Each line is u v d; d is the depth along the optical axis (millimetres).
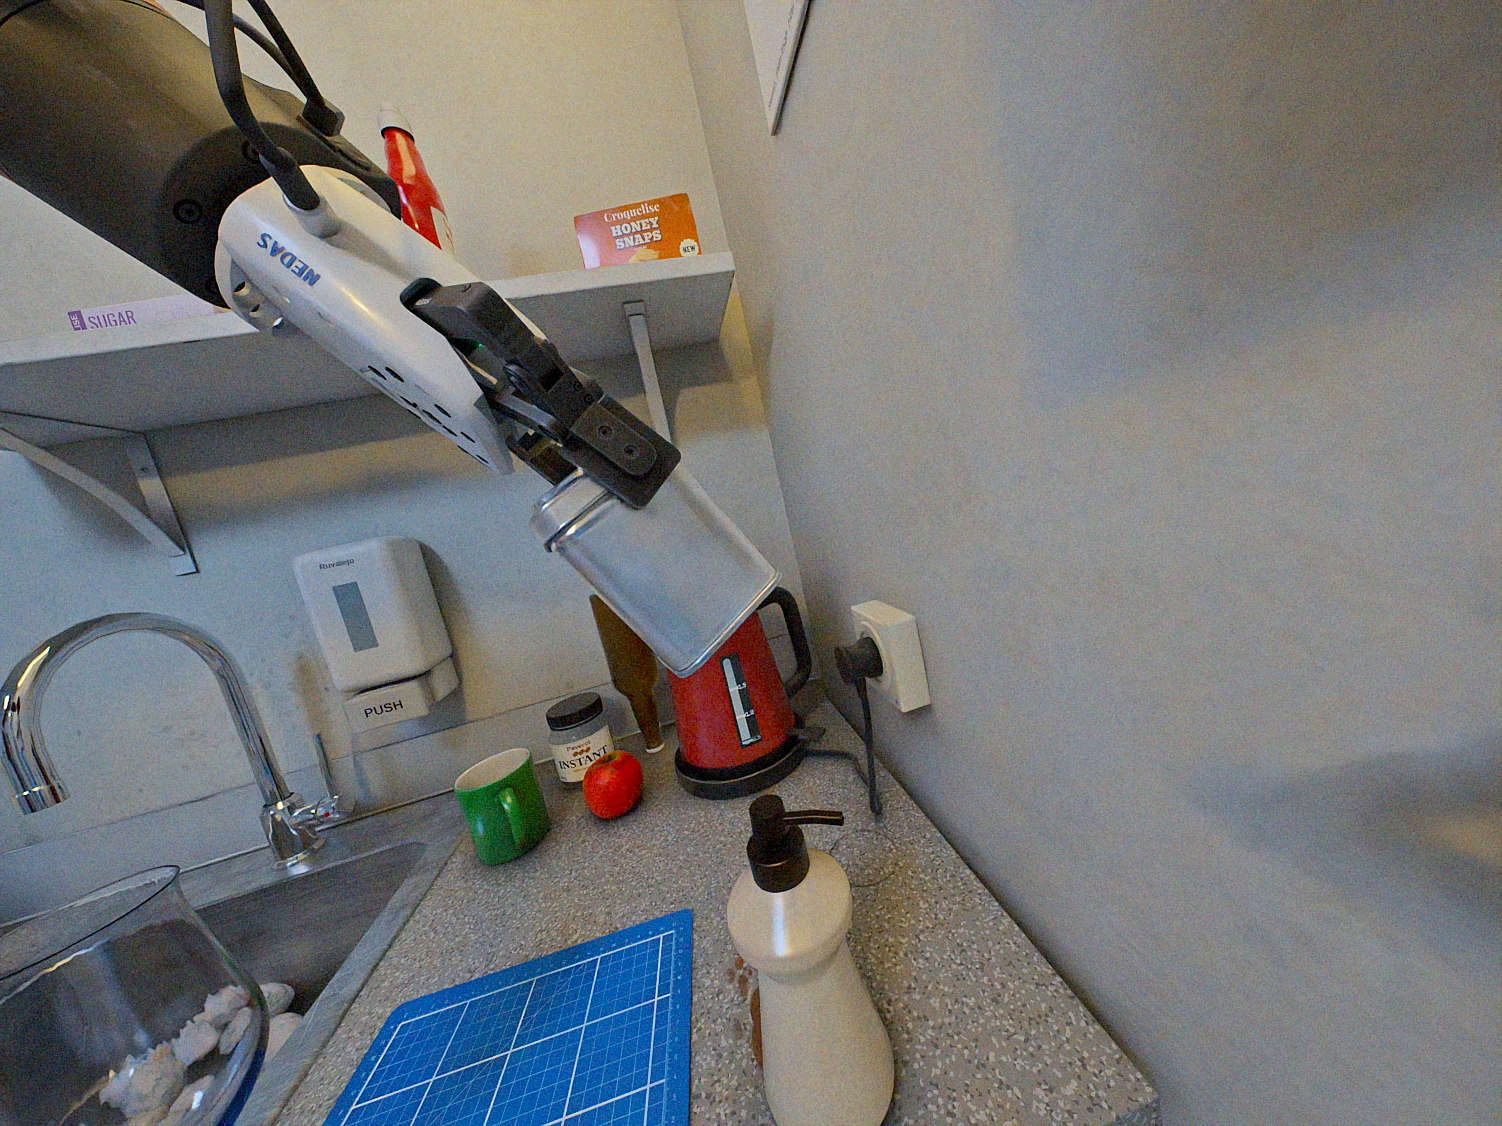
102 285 579
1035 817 306
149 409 539
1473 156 99
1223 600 166
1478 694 115
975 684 338
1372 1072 156
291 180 136
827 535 593
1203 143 141
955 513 311
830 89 335
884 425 377
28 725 394
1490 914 122
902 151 275
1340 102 114
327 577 572
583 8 661
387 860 587
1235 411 149
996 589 289
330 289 155
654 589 205
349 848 601
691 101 700
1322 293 125
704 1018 309
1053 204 192
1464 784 121
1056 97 180
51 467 512
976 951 313
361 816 678
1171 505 175
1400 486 119
